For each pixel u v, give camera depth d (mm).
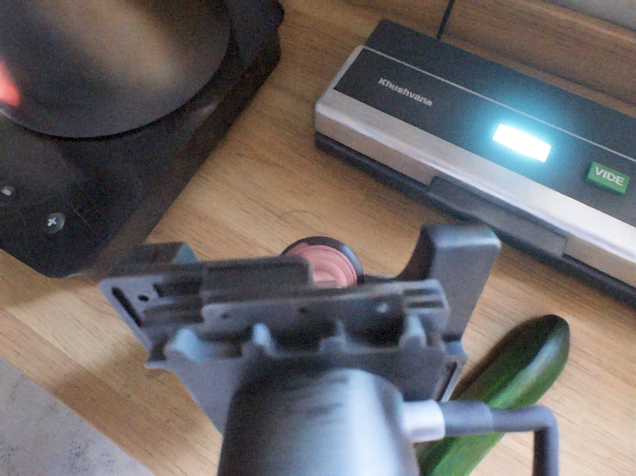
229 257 303
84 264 238
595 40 324
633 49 314
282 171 334
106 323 284
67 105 236
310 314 75
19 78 211
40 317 286
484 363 269
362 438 70
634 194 239
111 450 335
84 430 341
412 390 91
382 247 304
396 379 87
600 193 240
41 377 270
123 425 257
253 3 330
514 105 281
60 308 289
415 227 311
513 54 374
